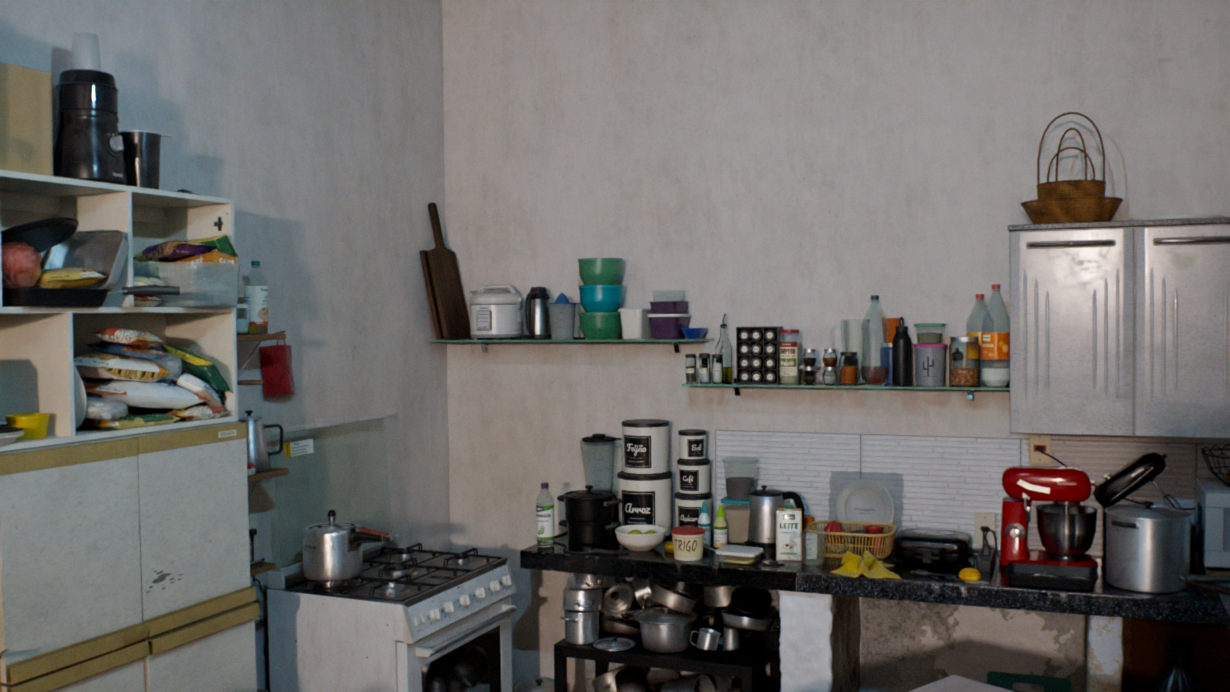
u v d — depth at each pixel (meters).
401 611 3.626
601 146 4.745
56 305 2.750
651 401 4.692
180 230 3.451
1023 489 3.840
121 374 3.022
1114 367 3.563
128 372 3.041
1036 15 4.051
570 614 4.362
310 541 3.797
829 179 4.370
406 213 4.761
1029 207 3.776
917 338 4.080
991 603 3.615
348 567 3.815
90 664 2.786
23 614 2.625
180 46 3.544
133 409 3.302
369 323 4.513
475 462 5.034
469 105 4.989
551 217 4.847
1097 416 3.588
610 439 4.608
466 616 3.984
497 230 4.953
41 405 2.862
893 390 4.299
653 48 4.639
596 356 4.784
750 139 4.489
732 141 4.519
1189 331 3.473
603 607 4.454
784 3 4.417
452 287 4.919
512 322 4.732
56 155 2.951
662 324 4.447
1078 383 3.607
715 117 4.544
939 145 4.202
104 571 2.854
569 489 4.854
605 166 4.740
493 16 4.928
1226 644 3.839
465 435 5.050
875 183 4.301
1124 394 3.554
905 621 4.304
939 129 4.200
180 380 3.277
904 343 4.056
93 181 2.889
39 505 2.671
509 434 4.961
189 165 3.586
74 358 3.053
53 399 2.844
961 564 3.917
